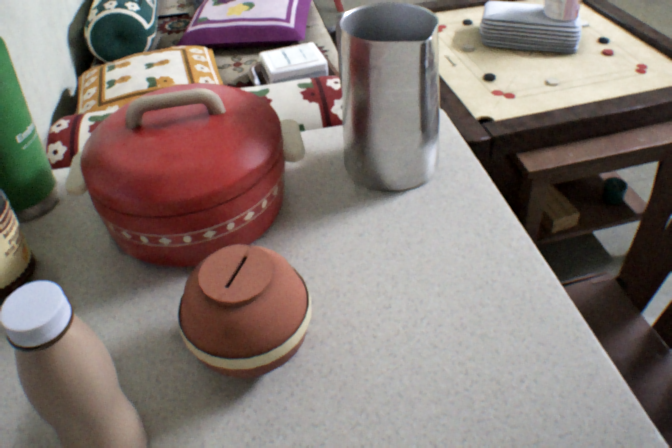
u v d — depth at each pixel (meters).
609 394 0.420
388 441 0.409
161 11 2.039
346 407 0.437
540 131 1.206
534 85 1.386
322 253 0.588
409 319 0.506
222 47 1.693
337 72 1.467
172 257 0.566
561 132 1.220
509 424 0.410
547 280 0.527
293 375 0.467
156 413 0.443
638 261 0.863
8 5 1.219
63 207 0.683
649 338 0.795
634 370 0.758
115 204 0.539
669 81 1.345
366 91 0.608
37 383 0.330
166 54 1.478
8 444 0.424
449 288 0.532
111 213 0.552
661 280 0.808
